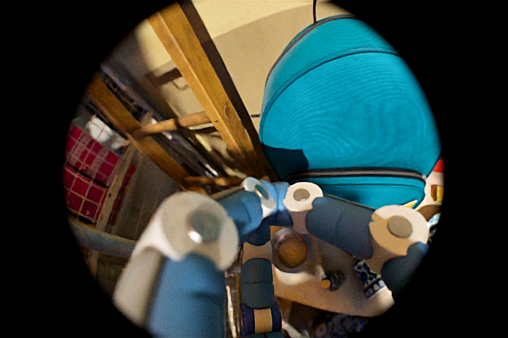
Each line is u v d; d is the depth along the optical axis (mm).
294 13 340
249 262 87
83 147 474
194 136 920
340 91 164
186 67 259
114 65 577
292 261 425
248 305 74
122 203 570
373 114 172
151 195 852
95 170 465
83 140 472
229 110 353
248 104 632
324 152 241
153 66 563
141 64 561
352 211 52
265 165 1006
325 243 416
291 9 333
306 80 170
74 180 396
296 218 65
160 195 900
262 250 91
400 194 229
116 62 562
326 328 648
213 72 307
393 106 155
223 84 578
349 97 166
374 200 251
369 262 51
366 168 247
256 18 370
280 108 207
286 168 322
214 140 906
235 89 585
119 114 465
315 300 359
